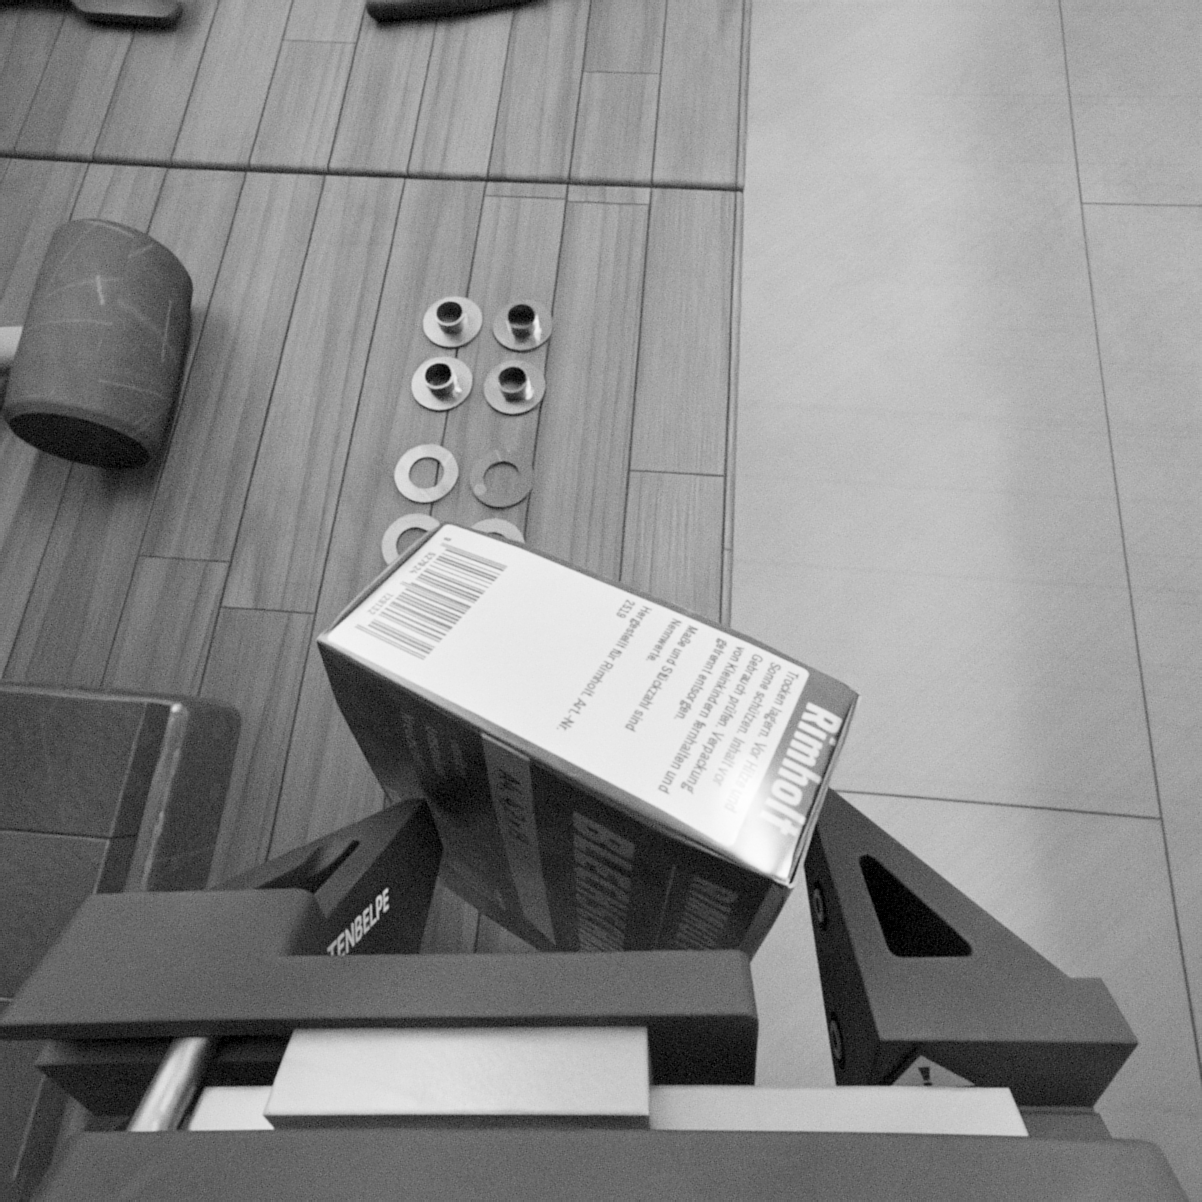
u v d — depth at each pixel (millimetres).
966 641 1195
